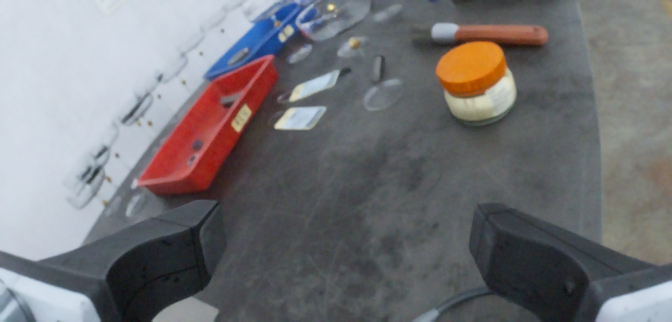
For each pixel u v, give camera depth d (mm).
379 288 328
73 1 854
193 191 641
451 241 325
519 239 93
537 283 90
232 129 687
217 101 914
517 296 95
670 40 1348
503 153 363
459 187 364
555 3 501
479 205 116
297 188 499
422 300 298
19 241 715
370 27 774
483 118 394
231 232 505
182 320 417
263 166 585
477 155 380
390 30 712
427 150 425
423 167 409
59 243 826
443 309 272
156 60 1126
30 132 768
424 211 366
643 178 1059
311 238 419
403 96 526
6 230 682
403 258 339
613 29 1649
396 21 731
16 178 725
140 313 82
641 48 1443
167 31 1155
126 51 1032
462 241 319
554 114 359
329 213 433
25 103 751
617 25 1651
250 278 420
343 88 633
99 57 953
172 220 100
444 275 304
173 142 795
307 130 593
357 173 459
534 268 90
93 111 944
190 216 104
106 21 962
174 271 94
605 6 1817
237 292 414
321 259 389
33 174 774
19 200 729
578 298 71
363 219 400
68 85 870
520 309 247
